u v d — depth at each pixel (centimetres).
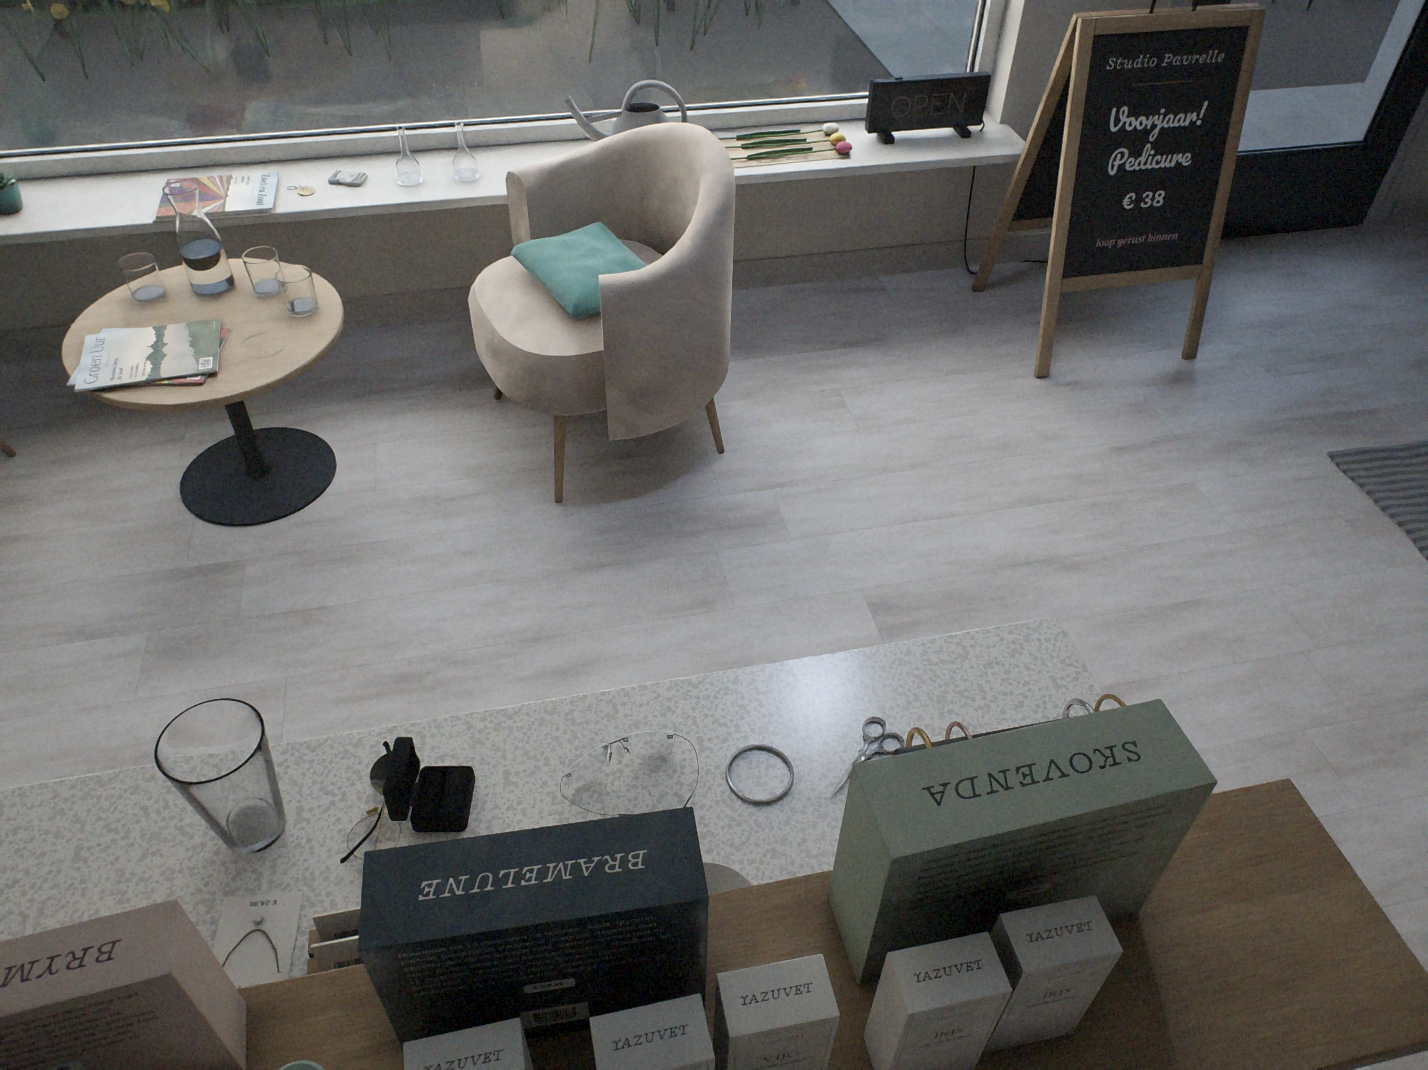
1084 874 69.0
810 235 340.8
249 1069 67.2
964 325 335.6
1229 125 290.7
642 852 62.1
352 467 279.9
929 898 65.4
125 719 221.4
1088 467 287.3
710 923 74.9
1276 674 237.5
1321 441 297.8
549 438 290.5
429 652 236.1
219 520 263.2
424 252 315.8
